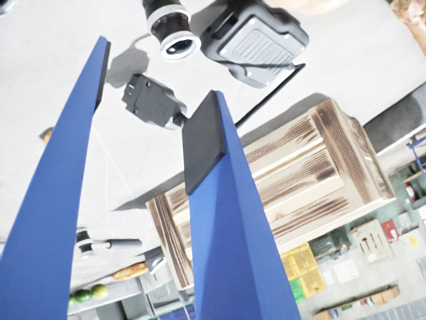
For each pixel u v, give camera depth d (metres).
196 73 0.482
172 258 0.838
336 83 0.673
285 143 0.757
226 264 0.111
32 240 0.074
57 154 0.091
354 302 9.716
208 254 0.120
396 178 8.943
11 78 0.358
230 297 0.104
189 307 4.846
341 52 0.573
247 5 0.370
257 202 0.121
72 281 1.429
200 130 0.148
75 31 0.339
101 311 2.529
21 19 0.300
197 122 0.153
